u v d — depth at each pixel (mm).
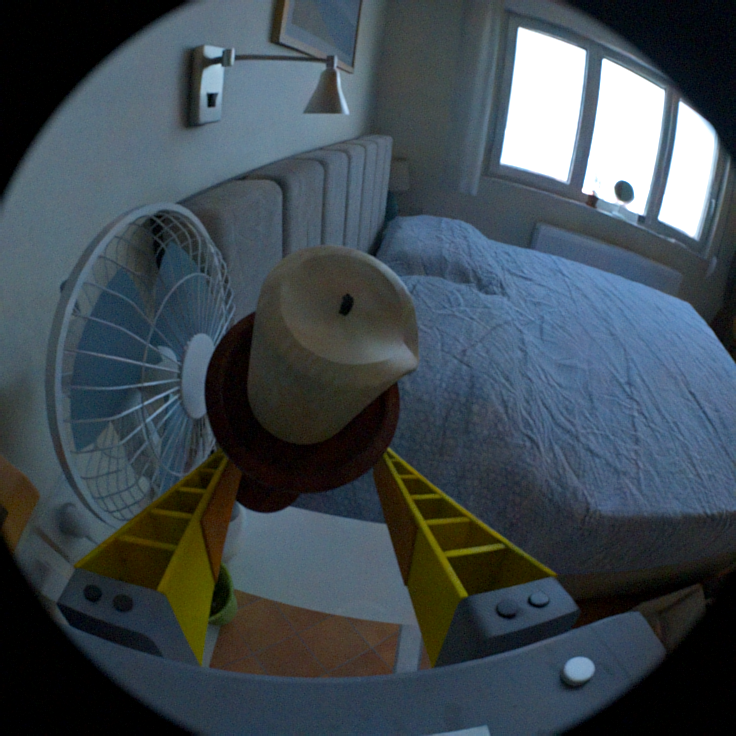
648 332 1301
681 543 643
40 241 221
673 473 719
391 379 85
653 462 749
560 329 1203
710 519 597
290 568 429
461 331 849
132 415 280
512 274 1510
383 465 133
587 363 1068
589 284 1606
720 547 678
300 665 322
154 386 244
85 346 219
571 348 1119
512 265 1612
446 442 654
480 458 649
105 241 159
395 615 390
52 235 236
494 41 1396
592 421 856
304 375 78
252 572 415
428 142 1971
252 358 99
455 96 1670
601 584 896
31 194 187
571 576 852
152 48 246
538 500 646
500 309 969
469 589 80
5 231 168
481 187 2100
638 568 765
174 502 92
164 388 254
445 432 661
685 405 949
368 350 84
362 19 1044
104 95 221
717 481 684
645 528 623
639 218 1973
